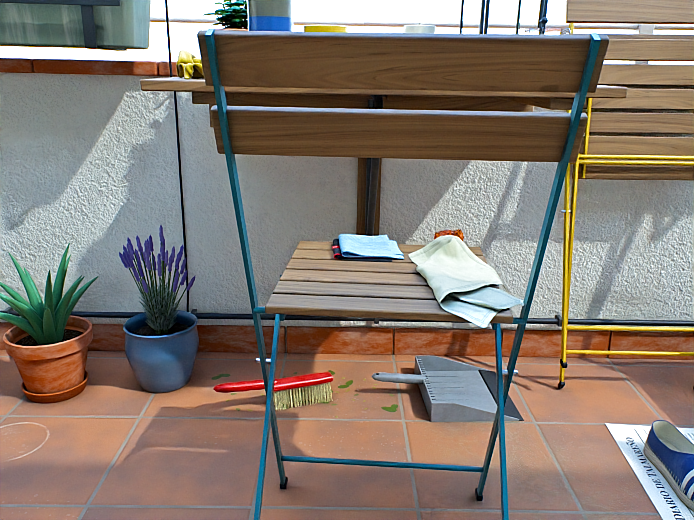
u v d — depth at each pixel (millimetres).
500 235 1667
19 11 1327
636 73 1499
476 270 981
